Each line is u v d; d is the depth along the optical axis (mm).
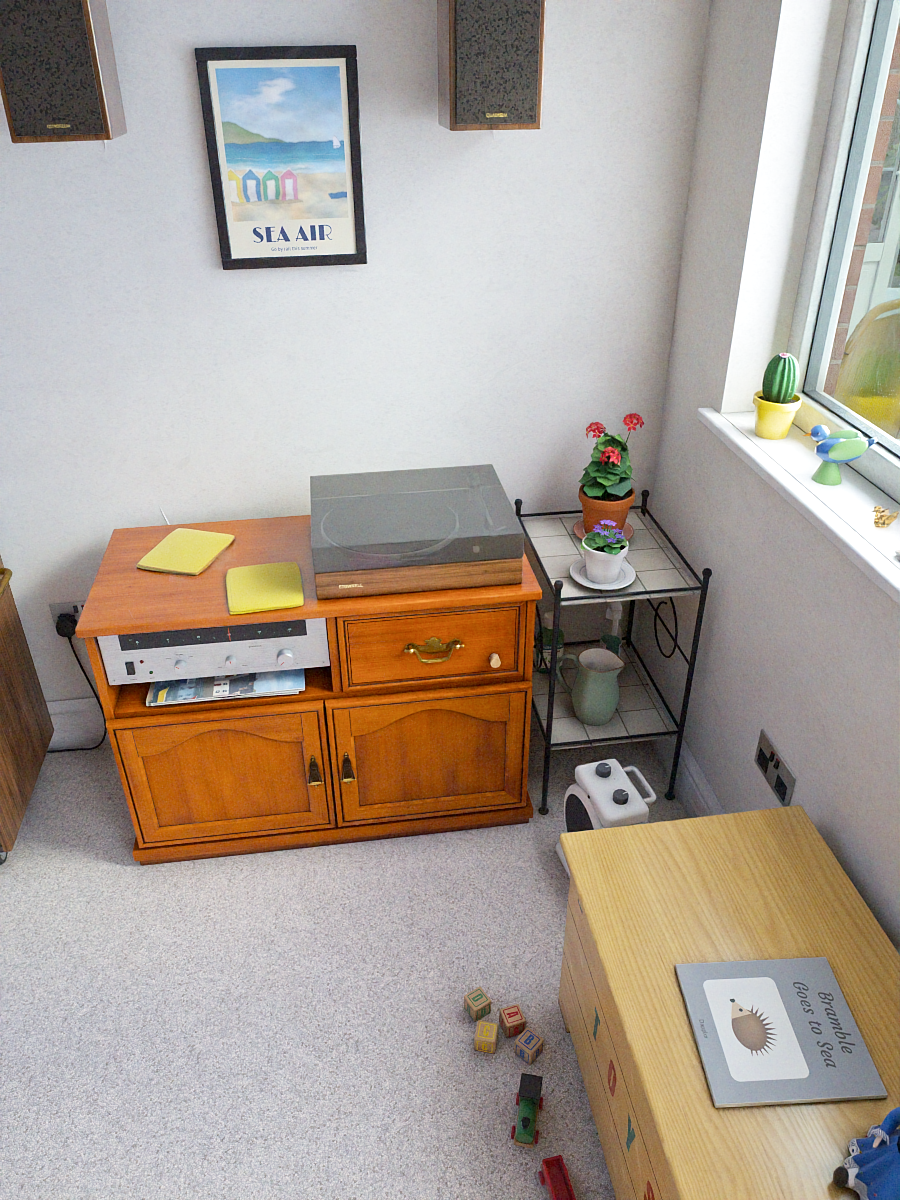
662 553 2064
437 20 1628
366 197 1824
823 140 1592
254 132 1716
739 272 1709
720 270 1790
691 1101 1121
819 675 1541
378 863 2055
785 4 1469
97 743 2418
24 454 1998
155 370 1944
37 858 2072
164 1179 1471
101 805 2219
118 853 2085
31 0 1402
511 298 1973
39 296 1832
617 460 1962
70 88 1473
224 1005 1748
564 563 2028
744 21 1599
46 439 1988
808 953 1305
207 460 2068
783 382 1658
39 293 1829
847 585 1432
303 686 1878
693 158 1868
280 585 1820
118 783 2286
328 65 1675
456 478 2182
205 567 1896
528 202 1874
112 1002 1753
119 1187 1460
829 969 1272
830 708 1513
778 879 1424
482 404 2092
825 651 1515
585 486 2039
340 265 1886
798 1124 1094
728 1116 1104
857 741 1439
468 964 1824
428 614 1815
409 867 2044
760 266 1696
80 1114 1563
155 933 1893
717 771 2015
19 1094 1594
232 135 1714
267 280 1881
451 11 1497
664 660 2298
